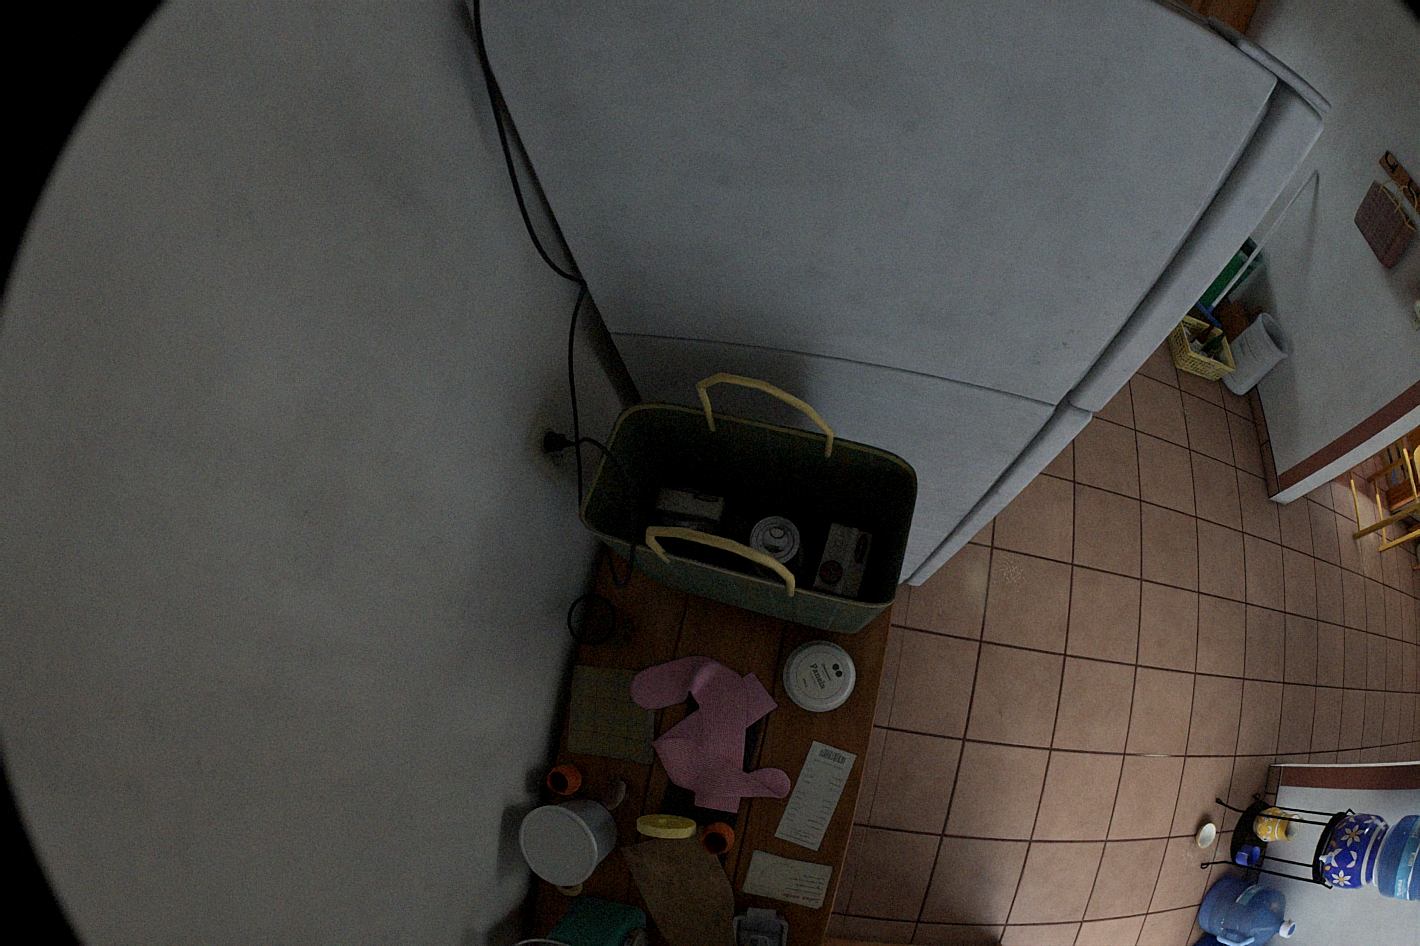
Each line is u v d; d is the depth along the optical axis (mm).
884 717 1595
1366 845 569
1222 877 1273
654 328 632
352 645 344
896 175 355
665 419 619
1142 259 349
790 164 365
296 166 171
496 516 565
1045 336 493
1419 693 1327
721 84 293
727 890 685
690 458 719
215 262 141
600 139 351
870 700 783
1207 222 281
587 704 780
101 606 90
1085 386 555
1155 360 2009
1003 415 661
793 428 560
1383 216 672
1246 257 1639
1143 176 270
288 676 265
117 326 79
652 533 445
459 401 455
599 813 732
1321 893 779
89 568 81
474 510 518
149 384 117
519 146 403
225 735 190
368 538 357
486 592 564
